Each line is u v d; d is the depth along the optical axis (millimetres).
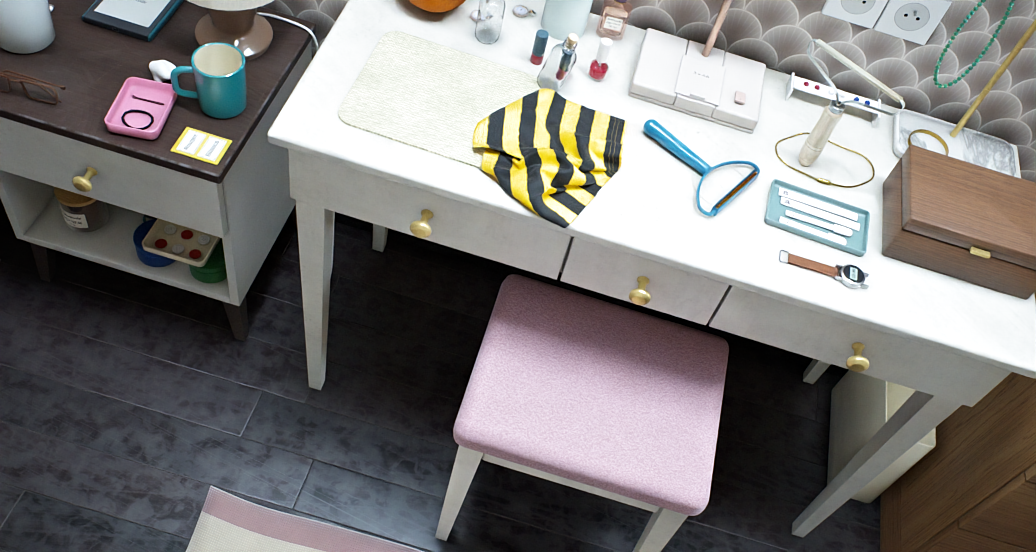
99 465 1728
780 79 1553
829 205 1393
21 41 1511
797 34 1526
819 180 1420
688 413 1494
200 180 1505
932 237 1310
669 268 1325
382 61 1392
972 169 1377
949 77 1524
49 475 1700
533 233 1334
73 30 1588
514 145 1334
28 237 1789
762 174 1412
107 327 1893
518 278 1587
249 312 1975
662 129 1393
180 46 1614
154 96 1533
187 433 1795
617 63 1498
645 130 1402
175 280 1793
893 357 1363
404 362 1975
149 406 1812
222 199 1550
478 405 1431
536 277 2145
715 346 1581
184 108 1534
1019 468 1520
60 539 1640
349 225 2155
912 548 1794
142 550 1655
